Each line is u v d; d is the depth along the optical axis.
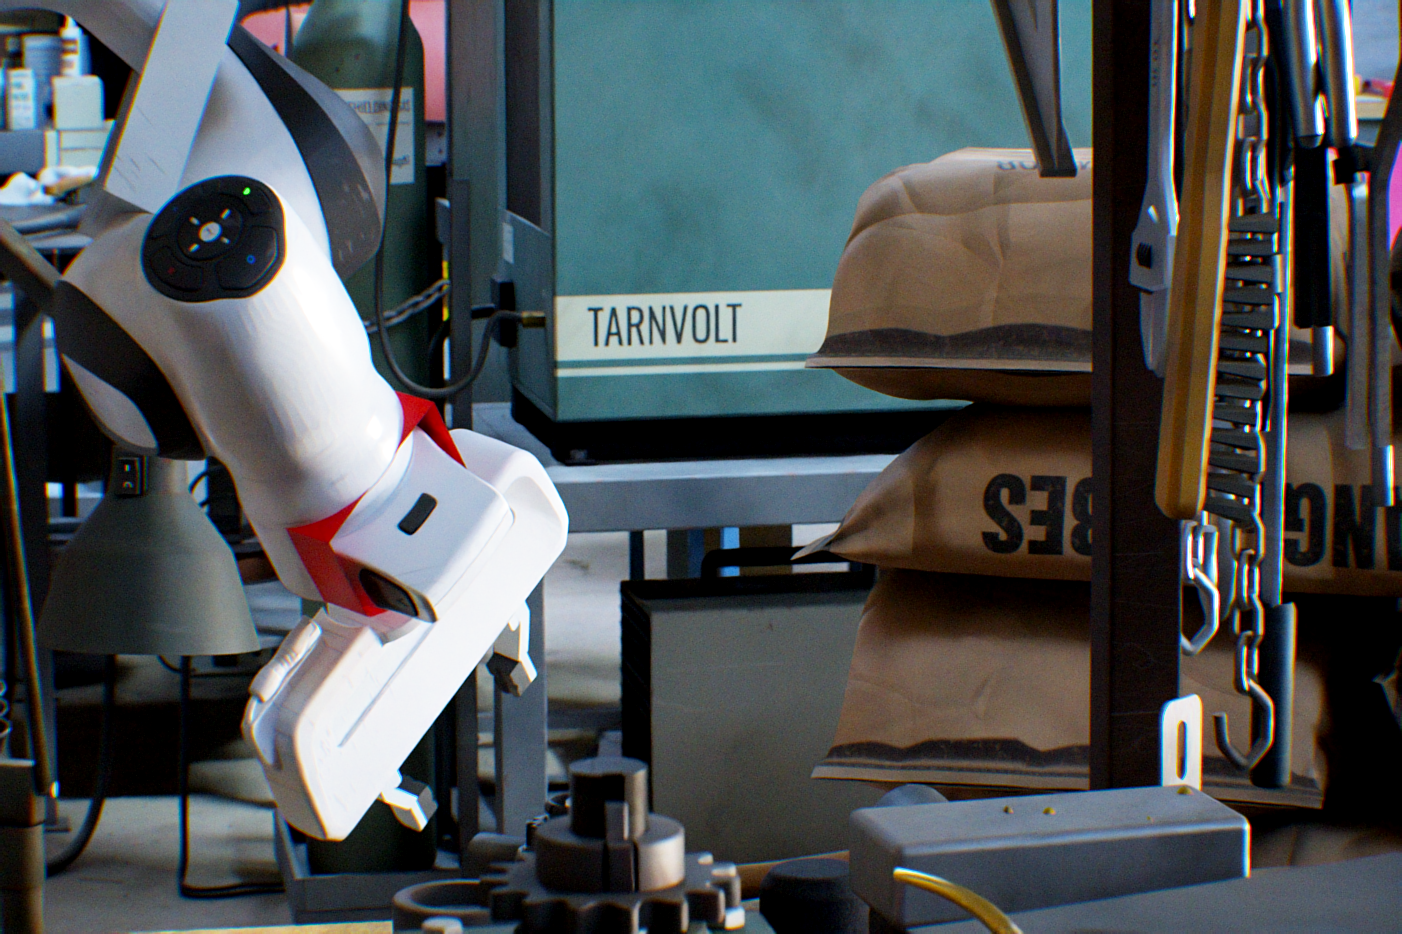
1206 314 1.874
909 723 2.806
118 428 1.801
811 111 4.804
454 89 7.374
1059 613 2.827
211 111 1.826
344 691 1.815
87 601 2.140
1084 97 4.870
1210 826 1.868
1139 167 2.123
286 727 1.799
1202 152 1.870
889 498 2.790
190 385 1.726
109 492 2.179
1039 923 1.614
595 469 4.782
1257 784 2.316
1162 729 2.046
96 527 2.161
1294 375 2.672
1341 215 2.824
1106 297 2.140
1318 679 2.781
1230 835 1.870
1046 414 2.786
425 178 4.981
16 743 6.858
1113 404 2.137
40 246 6.070
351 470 1.756
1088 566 2.753
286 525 1.766
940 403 4.879
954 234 2.795
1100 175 2.145
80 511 9.150
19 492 6.123
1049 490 2.755
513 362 5.164
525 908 1.166
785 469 4.761
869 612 2.886
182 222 1.718
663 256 4.789
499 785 4.725
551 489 1.894
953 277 2.778
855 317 2.783
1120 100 2.117
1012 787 2.764
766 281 4.818
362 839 4.996
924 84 4.828
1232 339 1.883
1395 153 1.962
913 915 1.831
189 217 1.718
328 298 1.724
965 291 2.770
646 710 5.084
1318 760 2.761
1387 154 1.962
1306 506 2.713
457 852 5.191
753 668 4.856
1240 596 2.147
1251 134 2.180
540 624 4.699
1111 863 1.855
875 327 2.776
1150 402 2.140
